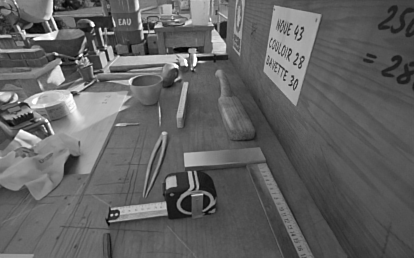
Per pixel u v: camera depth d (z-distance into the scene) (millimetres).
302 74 362
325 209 316
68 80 839
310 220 314
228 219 320
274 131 502
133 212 324
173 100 663
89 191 372
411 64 185
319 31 313
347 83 261
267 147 459
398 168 201
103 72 899
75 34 3473
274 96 493
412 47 184
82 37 3014
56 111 574
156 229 310
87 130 534
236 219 320
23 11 2758
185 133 512
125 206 331
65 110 592
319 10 311
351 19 251
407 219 195
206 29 1942
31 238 304
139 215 320
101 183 387
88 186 382
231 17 933
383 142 216
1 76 1662
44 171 394
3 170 398
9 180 353
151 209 329
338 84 277
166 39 2034
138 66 902
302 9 356
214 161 407
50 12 2990
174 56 1088
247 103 633
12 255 285
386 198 215
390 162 209
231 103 566
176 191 283
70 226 318
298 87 377
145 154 451
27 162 375
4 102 2002
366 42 231
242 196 354
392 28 201
